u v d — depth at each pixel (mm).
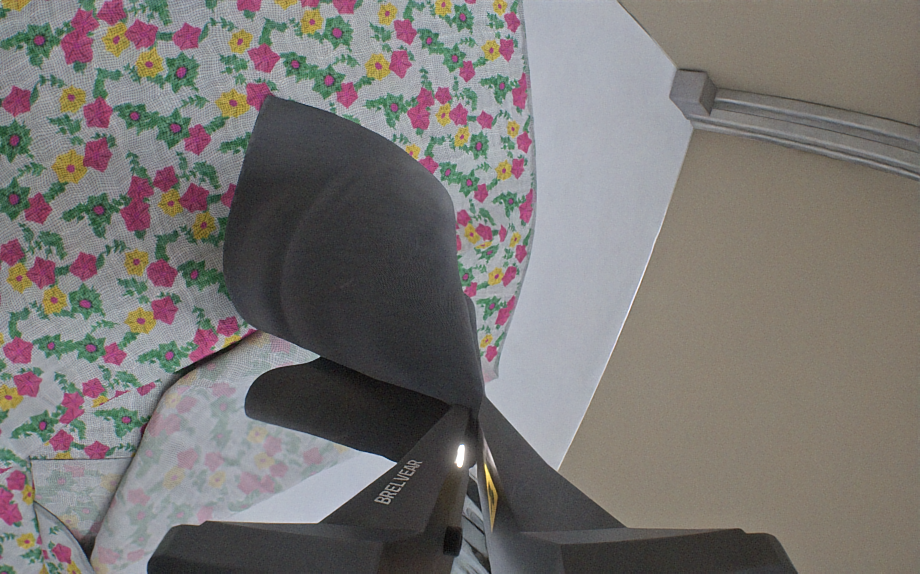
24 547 153
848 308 279
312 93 190
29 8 112
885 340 256
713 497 332
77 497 177
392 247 145
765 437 311
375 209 158
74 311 153
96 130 144
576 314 367
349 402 144
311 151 185
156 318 175
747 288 340
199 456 206
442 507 80
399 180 175
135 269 164
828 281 293
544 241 314
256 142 181
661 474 369
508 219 283
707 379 355
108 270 158
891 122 241
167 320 178
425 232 154
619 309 406
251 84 173
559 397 396
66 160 140
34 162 133
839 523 256
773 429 308
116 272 160
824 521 264
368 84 203
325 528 59
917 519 214
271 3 165
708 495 335
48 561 170
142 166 159
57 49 124
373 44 197
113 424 181
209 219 182
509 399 352
